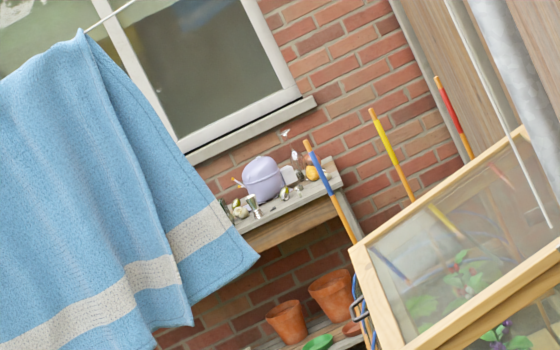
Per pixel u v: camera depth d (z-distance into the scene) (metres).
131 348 1.783
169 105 6.882
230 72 6.861
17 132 1.763
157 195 1.811
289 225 4.950
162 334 5.563
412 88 5.400
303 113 5.402
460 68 4.270
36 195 1.769
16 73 1.751
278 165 5.440
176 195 1.804
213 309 5.550
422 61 5.279
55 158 1.746
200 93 6.876
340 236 5.510
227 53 6.841
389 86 5.394
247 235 4.951
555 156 1.786
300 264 5.527
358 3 5.323
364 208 5.490
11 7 5.460
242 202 5.358
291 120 5.406
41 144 1.743
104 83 1.770
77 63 1.756
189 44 6.824
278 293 5.548
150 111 1.778
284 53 5.351
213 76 6.861
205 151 5.382
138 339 1.782
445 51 4.496
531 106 1.772
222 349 5.586
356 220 5.427
